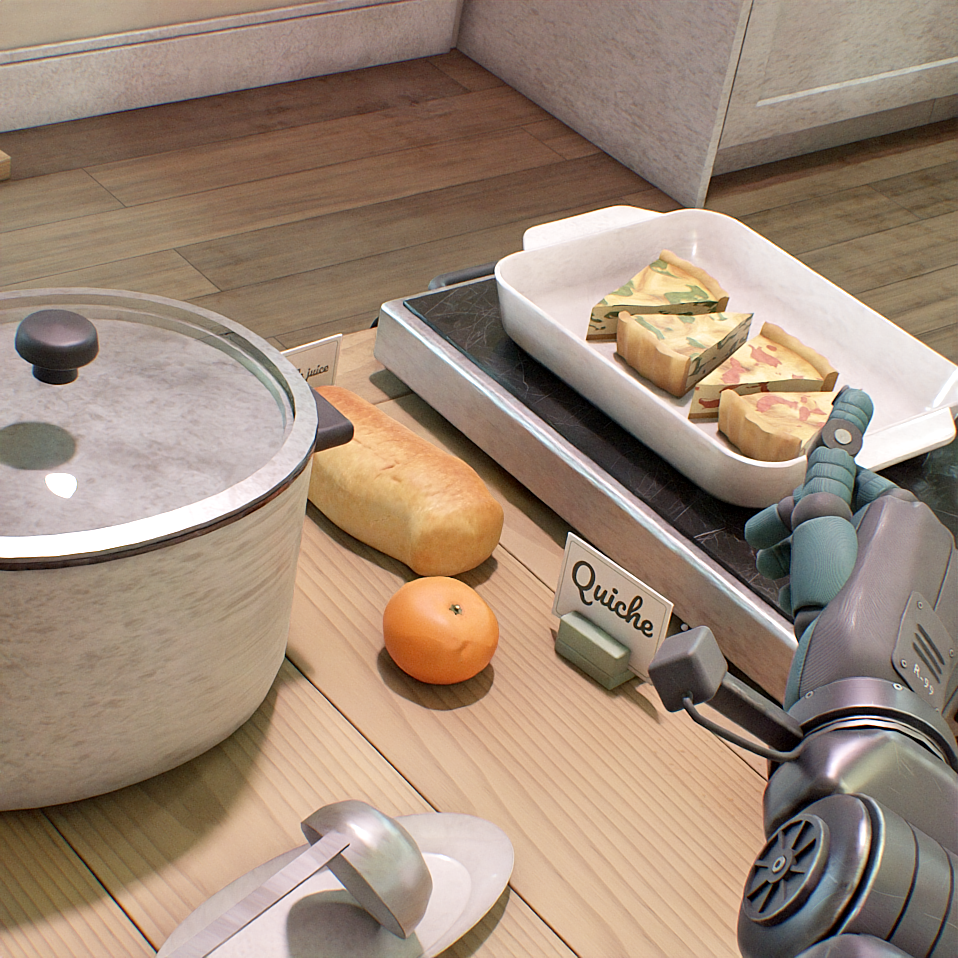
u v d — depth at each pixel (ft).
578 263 5.450
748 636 4.680
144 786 4.259
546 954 4.071
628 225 5.518
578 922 4.146
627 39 11.958
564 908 4.169
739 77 11.540
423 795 4.355
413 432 5.047
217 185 11.355
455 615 4.565
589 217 5.523
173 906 4.029
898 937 2.344
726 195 12.111
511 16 12.635
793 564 2.845
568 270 5.437
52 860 4.074
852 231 11.994
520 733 4.539
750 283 5.598
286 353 5.092
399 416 5.389
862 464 4.819
